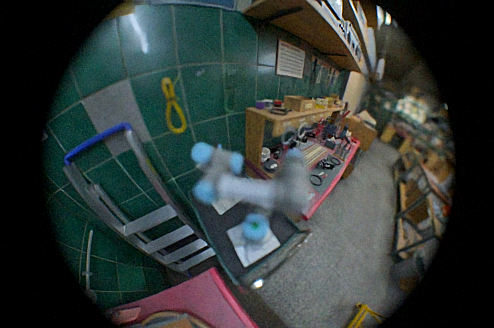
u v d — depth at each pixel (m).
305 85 0.793
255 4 0.209
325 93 1.052
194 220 0.947
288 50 0.506
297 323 0.471
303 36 0.443
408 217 0.839
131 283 0.355
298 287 0.742
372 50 0.873
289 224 0.559
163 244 0.549
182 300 0.262
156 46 0.223
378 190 1.533
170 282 0.724
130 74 0.228
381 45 0.986
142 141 0.394
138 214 0.545
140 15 0.115
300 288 0.732
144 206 0.552
